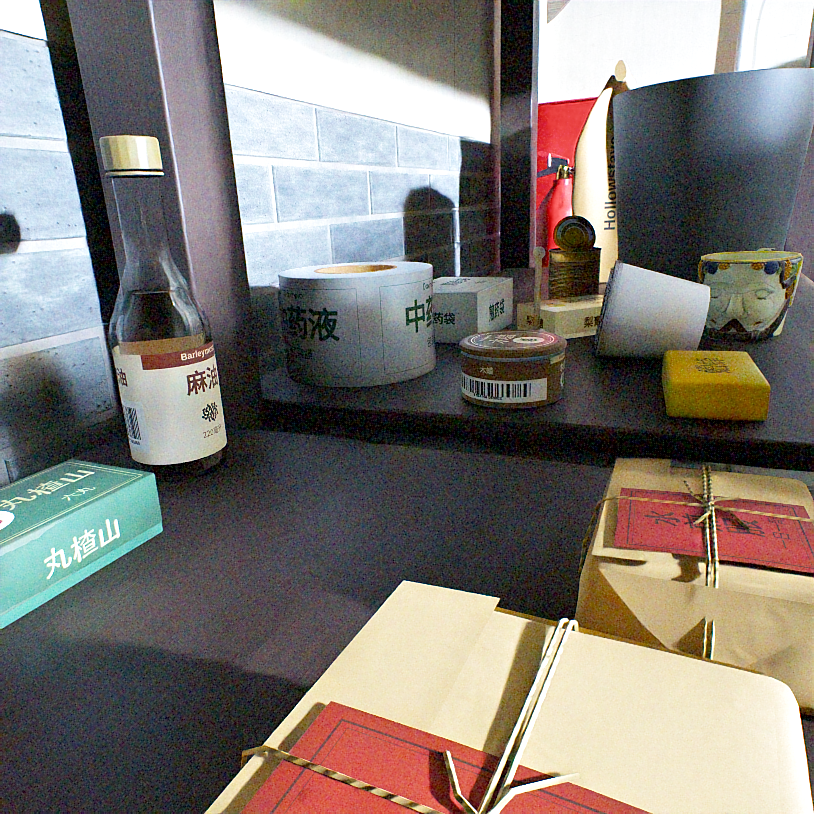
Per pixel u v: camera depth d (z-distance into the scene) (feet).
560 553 0.999
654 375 1.930
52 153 1.559
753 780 0.395
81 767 0.661
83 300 1.665
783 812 0.377
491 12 4.677
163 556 1.049
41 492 1.039
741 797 0.385
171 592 0.949
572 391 1.814
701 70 6.269
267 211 2.359
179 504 1.232
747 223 2.716
